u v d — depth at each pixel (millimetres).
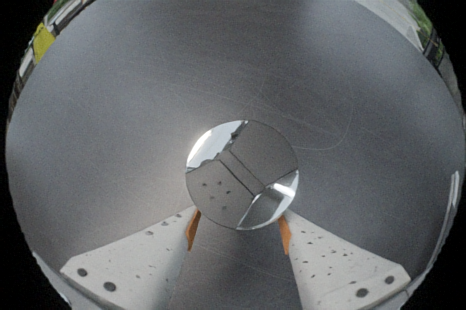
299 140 228
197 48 279
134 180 209
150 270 55
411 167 215
